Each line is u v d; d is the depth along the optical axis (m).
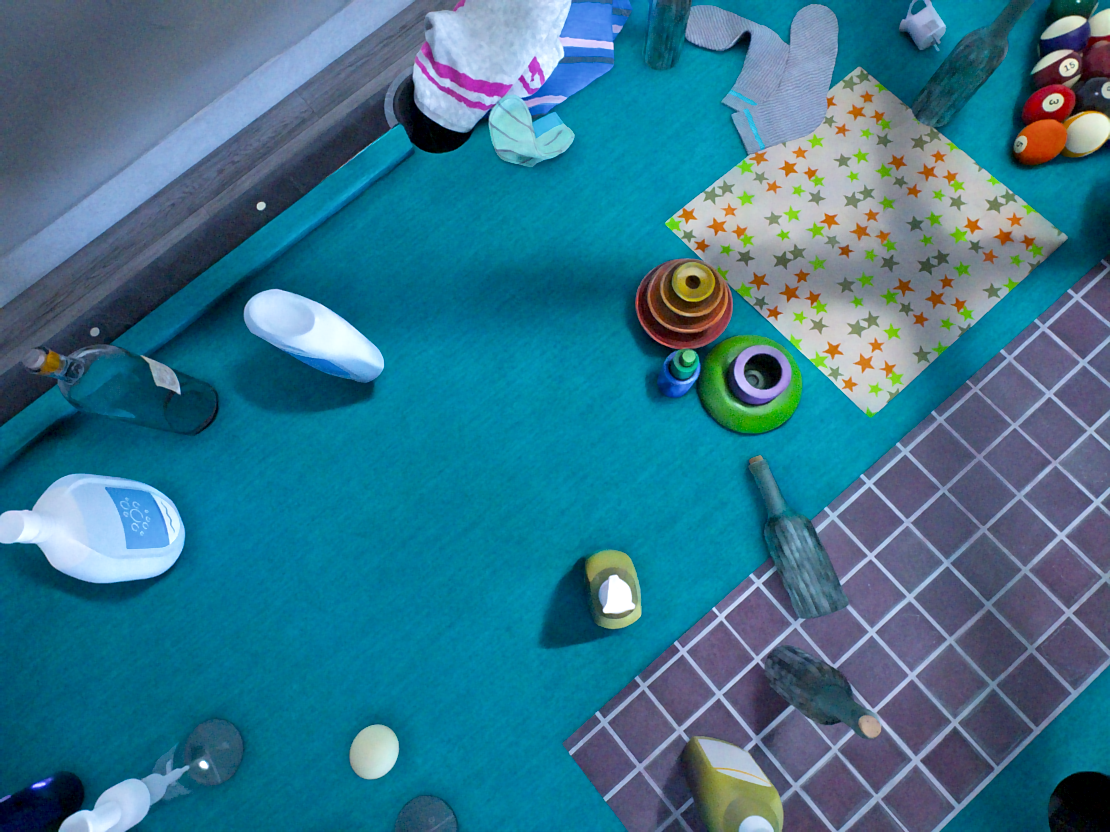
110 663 0.722
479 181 0.823
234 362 0.792
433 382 0.768
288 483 0.753
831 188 0.785
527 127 0.826
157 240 1.696
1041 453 0.698
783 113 0.808
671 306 0.682
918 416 0.717
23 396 0.759
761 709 0.662
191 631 0.723
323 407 0.771
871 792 0.638
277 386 0.781
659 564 0.702
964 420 0.712
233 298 0.812
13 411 0.755
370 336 0.787
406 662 0.699
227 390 0.784
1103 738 0.635
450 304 0.788
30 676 0.725
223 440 0.770
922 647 0.664
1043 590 0.668
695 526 0.708
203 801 0.682
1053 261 0.745
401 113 0.824
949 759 0.640
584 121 0.831
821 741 0.652
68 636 0.732
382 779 0.674
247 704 0.701
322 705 0.695
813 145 0.799
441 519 0.730
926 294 0.746
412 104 0.850
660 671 0.677
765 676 0.669
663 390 0.732
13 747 0.709
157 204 1.720
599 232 0.795
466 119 0.820
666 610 0.691
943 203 0.770
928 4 0.799
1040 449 0.699
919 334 0.737
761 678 0.669
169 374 0.692
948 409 0.716
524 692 0.683
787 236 0.775
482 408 0.756
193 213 1.706
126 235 1.706
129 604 0.735
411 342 0.781
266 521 0.745
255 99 1.708
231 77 1.625
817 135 0.802
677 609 0.691
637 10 0.863
